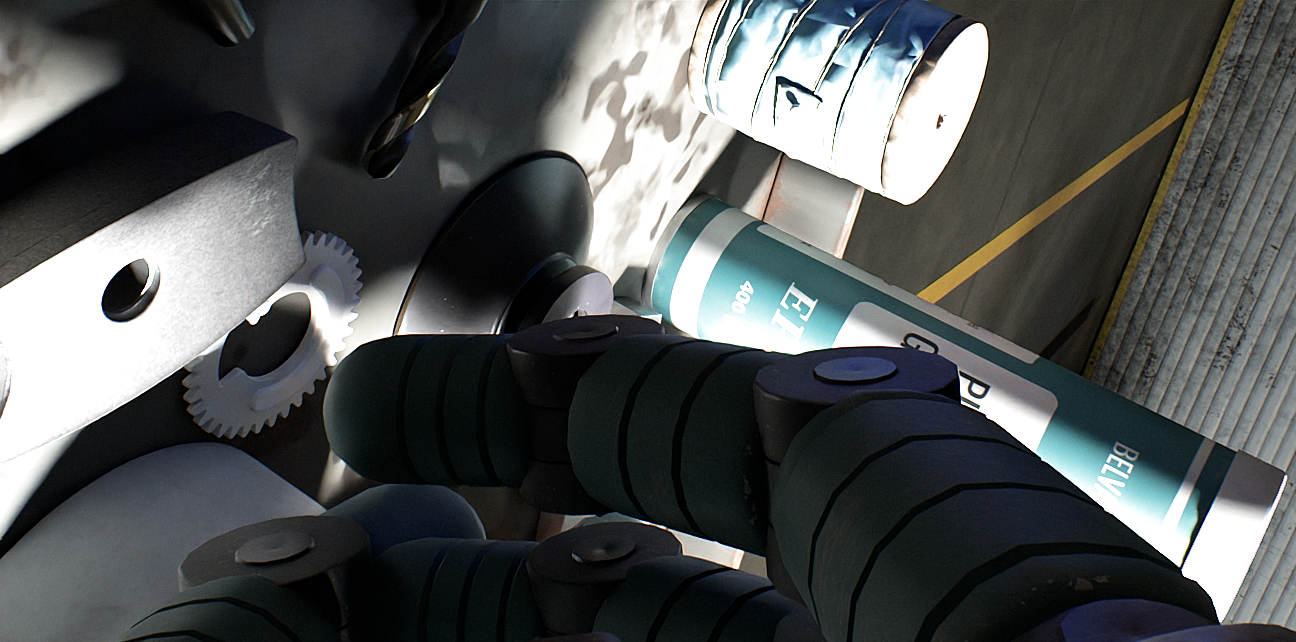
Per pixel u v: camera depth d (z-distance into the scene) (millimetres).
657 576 217
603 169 485
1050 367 498
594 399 210
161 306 299
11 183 276
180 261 299
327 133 352
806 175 617
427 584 232
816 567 155
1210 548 451
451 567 233
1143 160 6995
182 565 232
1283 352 7513
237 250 313
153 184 283
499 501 517
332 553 232
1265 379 7580
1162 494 460
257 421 368
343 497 425
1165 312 7809
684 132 529
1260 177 7441
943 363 191
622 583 219
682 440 195
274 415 373
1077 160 5464
